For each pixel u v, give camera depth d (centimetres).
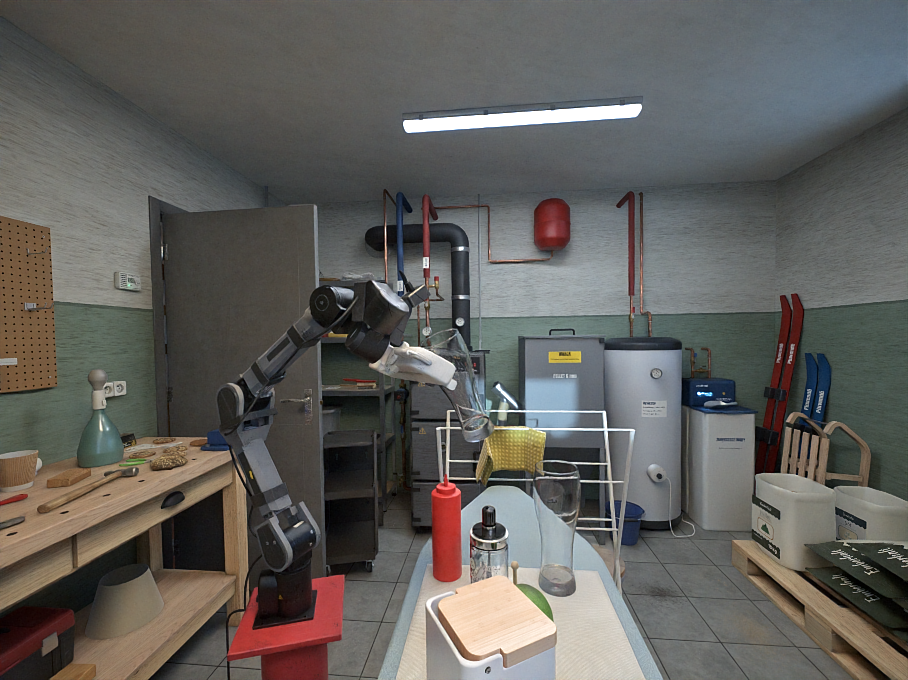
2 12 138.6
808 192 268.7
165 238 207.1
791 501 194.5
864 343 229.6
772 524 203.1
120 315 184.0
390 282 331.1
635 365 263.8
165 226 206.8
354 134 224.2
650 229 308.8
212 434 172.7
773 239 300.1
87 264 169.2
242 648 63.4
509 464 126.5
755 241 301.4
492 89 185.4
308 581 71.7
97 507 112.5
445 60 165.6
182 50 157.8
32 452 132.3
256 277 200.7
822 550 181.7
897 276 210.6
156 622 151.8
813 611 169.1
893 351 213.1
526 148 243.7
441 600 49.8
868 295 226.8
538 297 319.2
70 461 156.1
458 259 292.9
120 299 184.1
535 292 319.3
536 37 153.6
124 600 147.8
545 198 316.0
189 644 172.5
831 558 175.9
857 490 215.1
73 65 164.4
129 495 122.4
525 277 319.7
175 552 211.9
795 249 280.7
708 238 304.7
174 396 209.5
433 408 254.6
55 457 156.0
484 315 324.1
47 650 125.2
